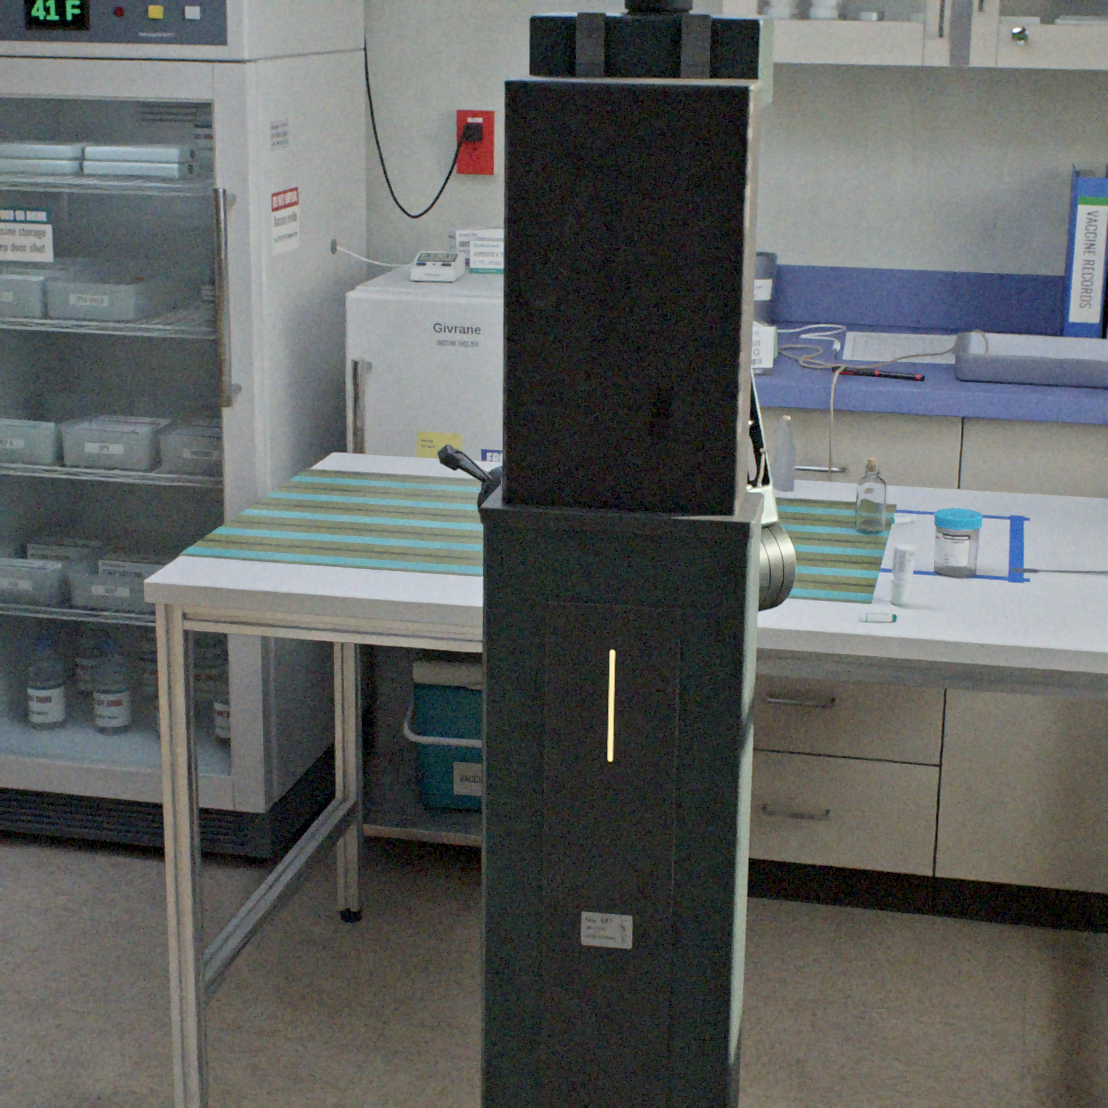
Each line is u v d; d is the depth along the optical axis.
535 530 1.848
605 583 1.850
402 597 2.592
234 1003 3.242
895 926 3.534
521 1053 1.983
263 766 3.620
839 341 3.662
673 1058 1.958
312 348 3.709
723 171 1.756
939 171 3.760
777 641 2.498
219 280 3.348
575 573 1.852
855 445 3.326
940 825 3.455
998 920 3.550
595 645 1.864
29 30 3.377
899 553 2.559
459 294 3.459
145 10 3.327
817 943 3.469
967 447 3.288
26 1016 3.194
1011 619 2.535
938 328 3.809
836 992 3.302
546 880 1.930
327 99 3.693
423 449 3.506
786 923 3.540
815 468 3.316
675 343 1.800
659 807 1.893
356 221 3.896
